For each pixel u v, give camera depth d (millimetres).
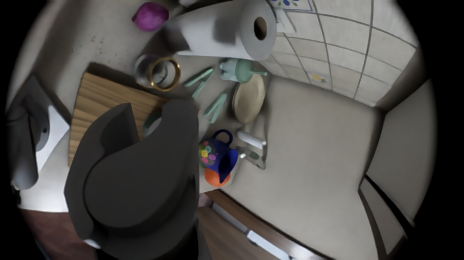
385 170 252
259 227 700
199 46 273
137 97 330
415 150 122
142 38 293
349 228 436
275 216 673
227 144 512
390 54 144
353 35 183
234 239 1885
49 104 176
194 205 69
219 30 214
